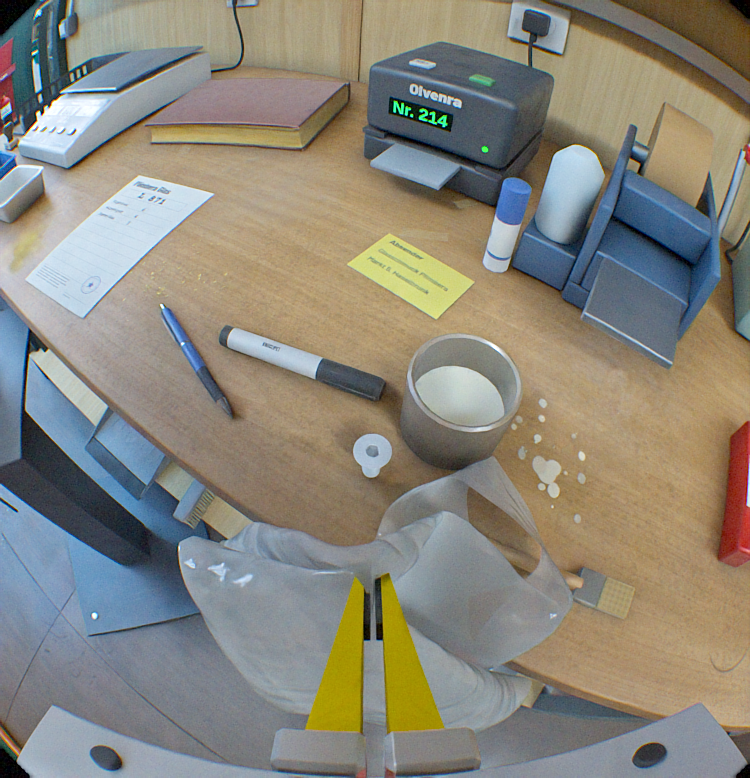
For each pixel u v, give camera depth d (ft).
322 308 1.326
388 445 1.006
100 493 2.948
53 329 1.251
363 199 1.614
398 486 1.064
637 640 0.867
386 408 1.168
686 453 1.138
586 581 0.925
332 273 1.402
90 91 1.929
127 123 1.959
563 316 1.369
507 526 1.023
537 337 1.317
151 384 1.165
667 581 0.944
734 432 1.183
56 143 1.746
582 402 1.209
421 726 0.245
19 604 3.111
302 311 1.317
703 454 1.138
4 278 1.384
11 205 1.510
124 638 3.194
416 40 1.926
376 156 1.691
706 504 1.055
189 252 1.438
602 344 1.323
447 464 1.055
